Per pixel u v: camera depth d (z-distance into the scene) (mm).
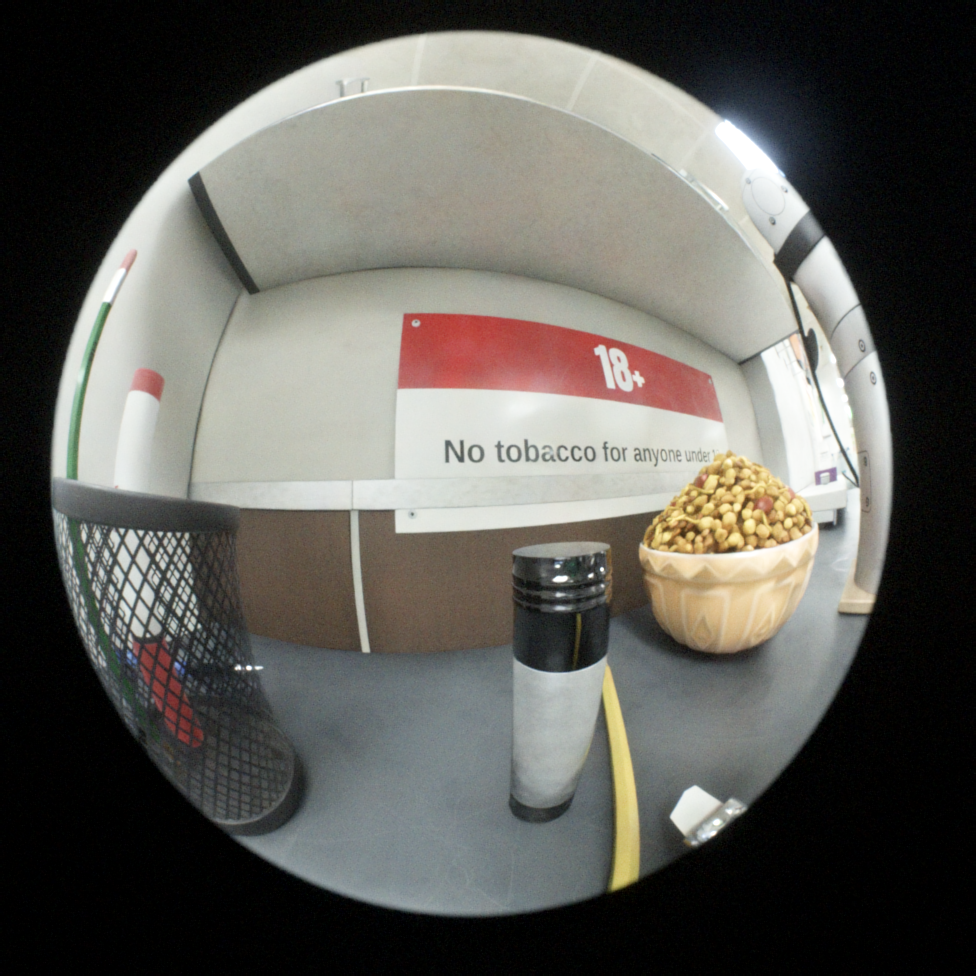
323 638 151
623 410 215
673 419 227
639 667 107
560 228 161
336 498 166
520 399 199
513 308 218
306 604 153
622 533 198
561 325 224
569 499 192
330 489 167
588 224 151
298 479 169
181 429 130
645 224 131
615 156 75
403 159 94
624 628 161
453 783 51
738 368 303
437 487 179
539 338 211
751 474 86
